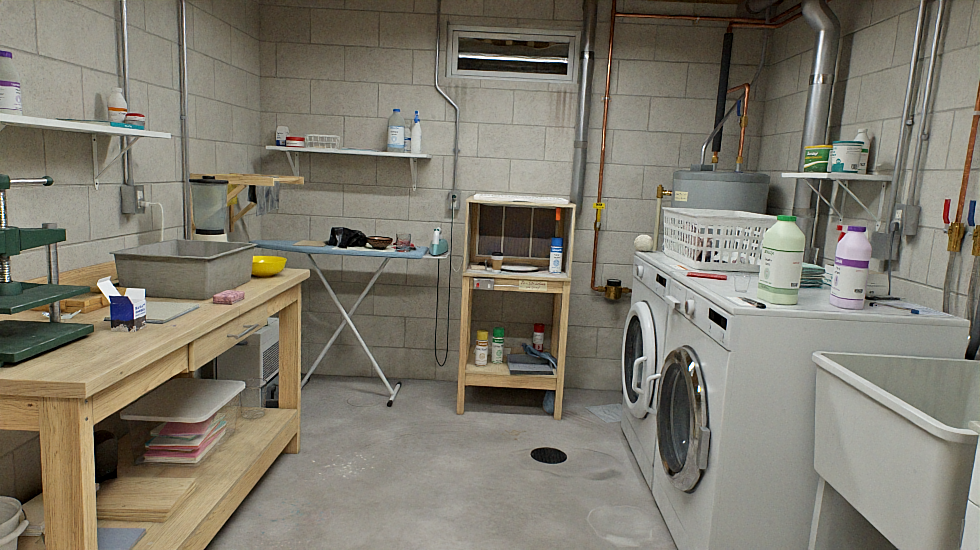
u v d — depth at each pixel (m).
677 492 2.330
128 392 1.549
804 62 3.278
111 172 2.401
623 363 3.193
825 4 2.808
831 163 2.673
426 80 3.760
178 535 1.903
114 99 2.299
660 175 3.818
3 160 1.890
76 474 1.393
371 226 3.899
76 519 1.410
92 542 1.445
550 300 3.948
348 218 3.894
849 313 1.874
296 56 3.753
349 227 3.902
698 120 3.765
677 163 3.805
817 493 1.871
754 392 1.910
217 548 2.206
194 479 2.163
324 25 3.724
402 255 3.427
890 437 1.489
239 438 2.572
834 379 1.733
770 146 3.631
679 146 3.790
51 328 1.603
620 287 3.835
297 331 2.845
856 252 1.905
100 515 1.966
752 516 1.971
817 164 2.705
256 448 2.491
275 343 3.344
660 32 3.693
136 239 2.585
